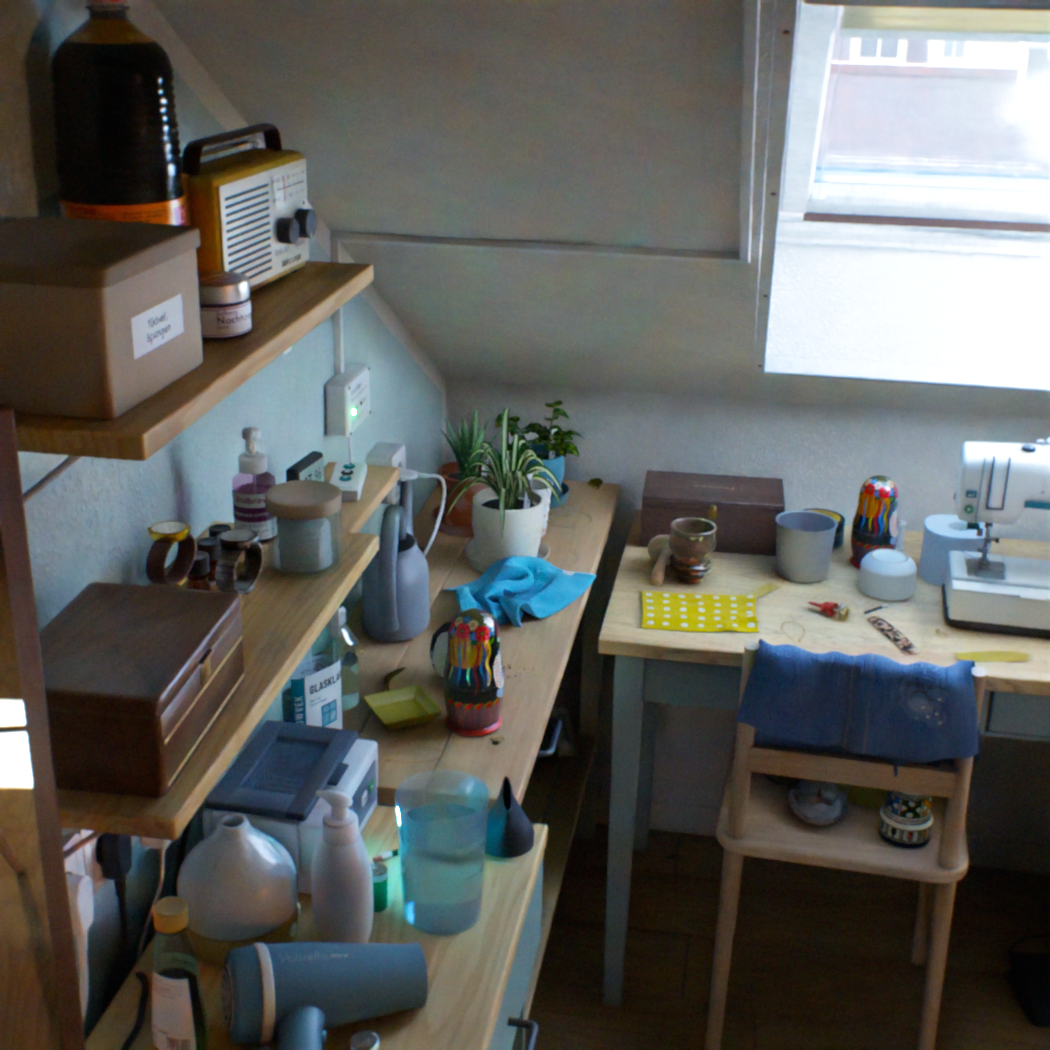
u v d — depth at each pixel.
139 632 1.225
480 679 1.926
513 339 2.549
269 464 1.886
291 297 1.402
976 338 2.566
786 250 2.638
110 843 1.349
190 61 1.531
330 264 1.548
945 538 2.548
